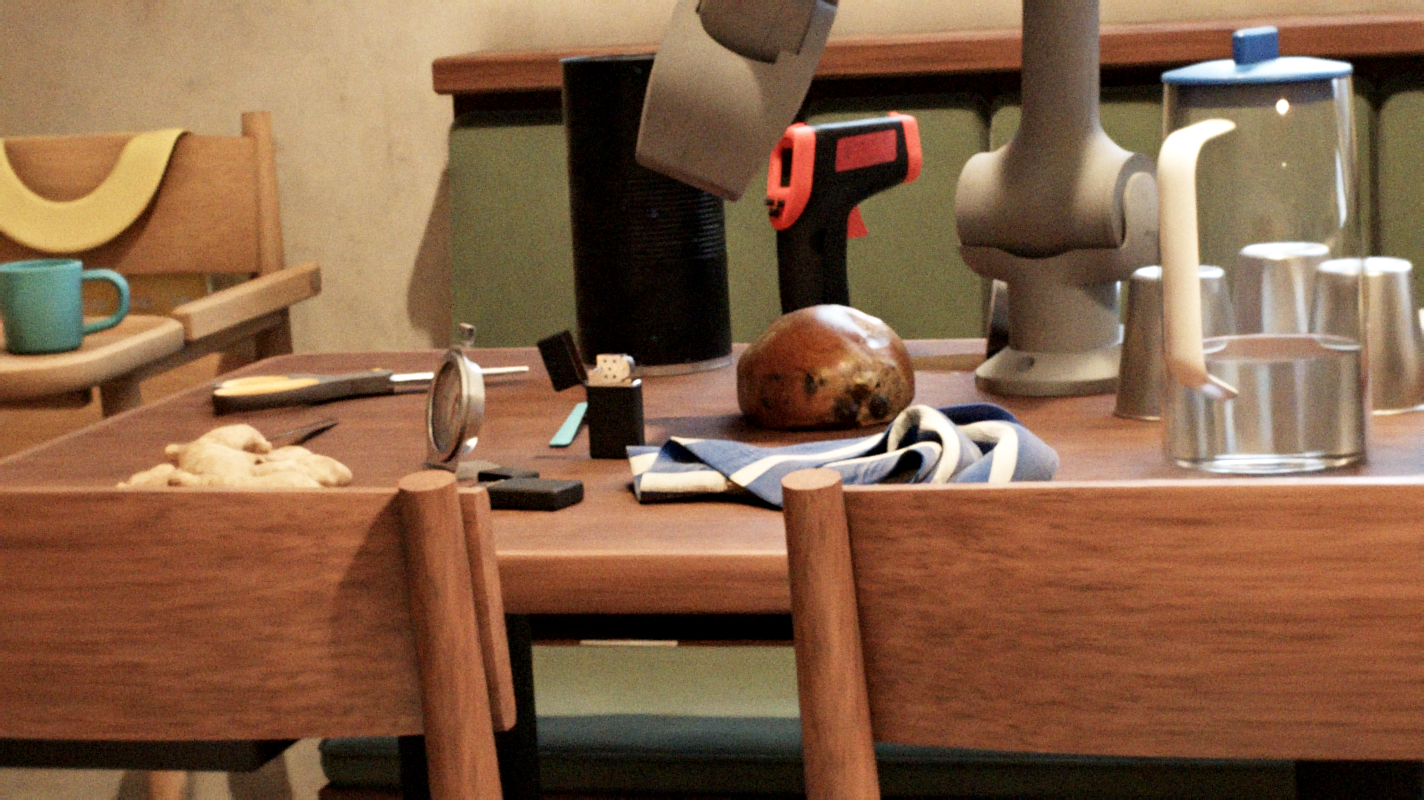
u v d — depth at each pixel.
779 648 2.484
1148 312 1.725
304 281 2.610
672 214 1.984
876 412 1.756
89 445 1.841
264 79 2.720
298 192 2.729
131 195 2.632
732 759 2.199
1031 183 1.836
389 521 1.290
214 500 1.294
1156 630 1.207
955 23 2.566
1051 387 1.828
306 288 2.614
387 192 2.709
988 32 2.465
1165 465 1.587
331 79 2.705
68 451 1.822
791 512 1.230
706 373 1.998
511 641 1.822
